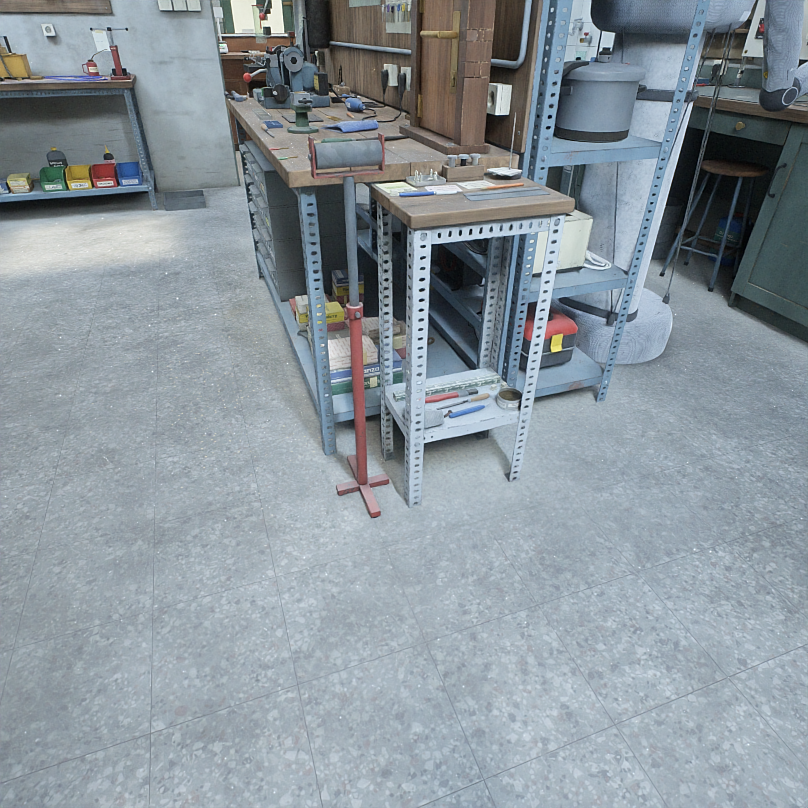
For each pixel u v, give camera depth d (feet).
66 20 12.742
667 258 10.135
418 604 4.456
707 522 5.207
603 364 7.625
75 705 3.784
